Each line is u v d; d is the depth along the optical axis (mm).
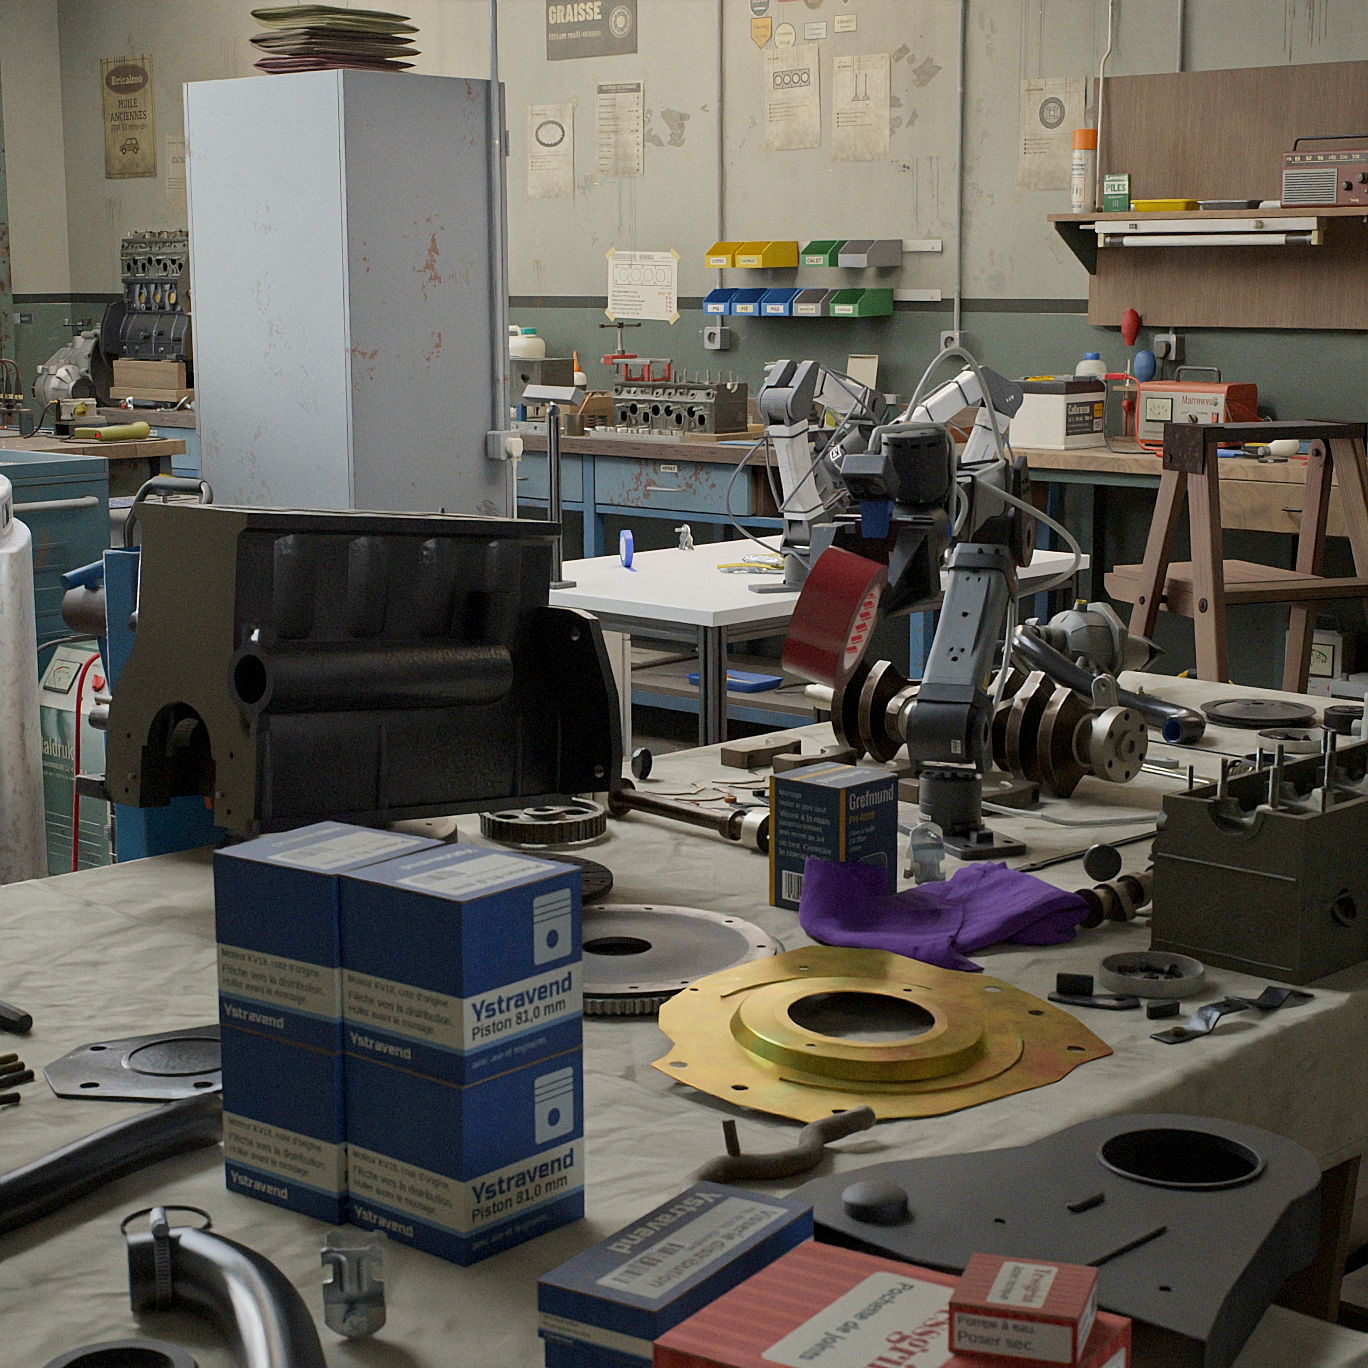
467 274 5692
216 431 5825
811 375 4700
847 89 7095
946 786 2480
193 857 2449
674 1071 1748
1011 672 2821
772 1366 1152
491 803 2315
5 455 5798
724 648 4567
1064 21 6580
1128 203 6326
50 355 9805
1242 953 2030
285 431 5650
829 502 4969
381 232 5487
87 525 5520
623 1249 1306
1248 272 6265
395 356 5558
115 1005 1959
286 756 2123
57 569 5473
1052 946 2116
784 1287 1242
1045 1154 1491
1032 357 6787
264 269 5626
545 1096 1477
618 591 4804
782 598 4692
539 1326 1271
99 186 9616
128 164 9465
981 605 2543
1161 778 2807
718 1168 1558
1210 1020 1877
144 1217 1520
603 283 7852
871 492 2209
